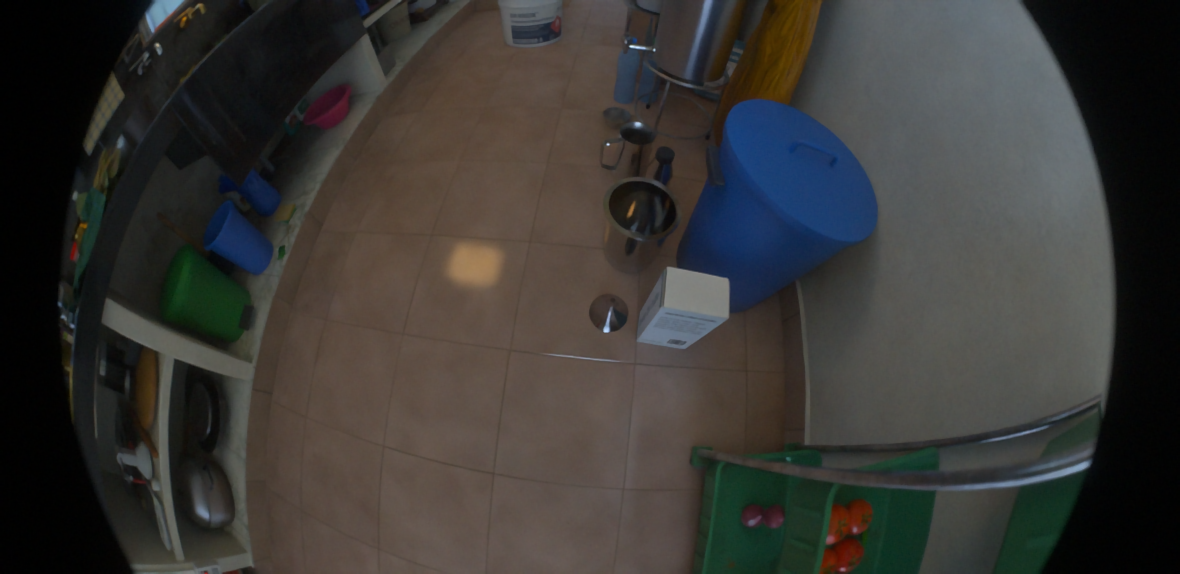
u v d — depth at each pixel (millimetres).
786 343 804
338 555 549
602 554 625
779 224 456
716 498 519
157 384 256
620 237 717
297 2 387
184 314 396
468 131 1062
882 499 312
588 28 1411
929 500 228
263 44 365
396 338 789
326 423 689
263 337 665
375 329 796
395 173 989
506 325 816
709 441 730
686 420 748
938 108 255
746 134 472
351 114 980
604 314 795
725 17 557
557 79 1192
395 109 1130
